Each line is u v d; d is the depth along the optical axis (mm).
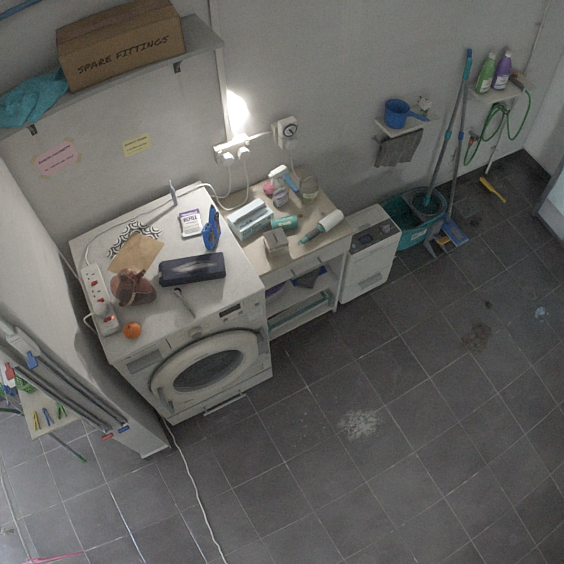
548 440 2228
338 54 1706
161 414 2136
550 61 2430
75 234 1777
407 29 1741
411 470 2207
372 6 1561
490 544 1967
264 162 2033
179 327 1545
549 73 2545
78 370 1267
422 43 1851
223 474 2221
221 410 2392
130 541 2027
